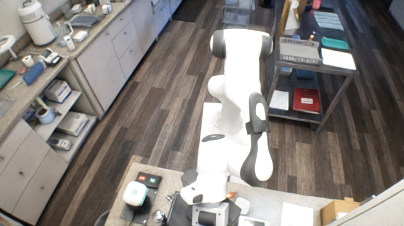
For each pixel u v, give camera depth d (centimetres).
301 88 247.1
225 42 71.9
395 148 226.0
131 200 84.9
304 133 238.7
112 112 251.6
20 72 158.6
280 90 254.1
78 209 178.5
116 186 194.6
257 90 64.0
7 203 129.9
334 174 207.0
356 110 262.2
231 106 111.1
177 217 98.4
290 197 105.7
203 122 133.3
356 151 224.0
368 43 365.2
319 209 101.7
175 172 113.3
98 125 238.8
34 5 164.0
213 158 59.4
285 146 227.4
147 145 224.3
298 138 234.2
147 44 314.0
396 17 421.2
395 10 425.9
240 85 63.3
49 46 186.2
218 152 59.9
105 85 231.3
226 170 63.2
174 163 212.0
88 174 200.7
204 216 59.5
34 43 189.7
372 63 327.1
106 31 217.4
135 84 283.0
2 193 125.9
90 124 225.3
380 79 302.5
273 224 97.3
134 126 239.5
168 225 95.9
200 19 398.8
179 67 307.6
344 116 255.6
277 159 217.4
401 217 30.9
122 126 239.0
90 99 215.7
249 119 59.9
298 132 239.4
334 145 228.9
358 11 449.4
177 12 412.3
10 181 133.6
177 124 242.8
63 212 175.5
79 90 204.2
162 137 231.2
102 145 222.4
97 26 208.4
